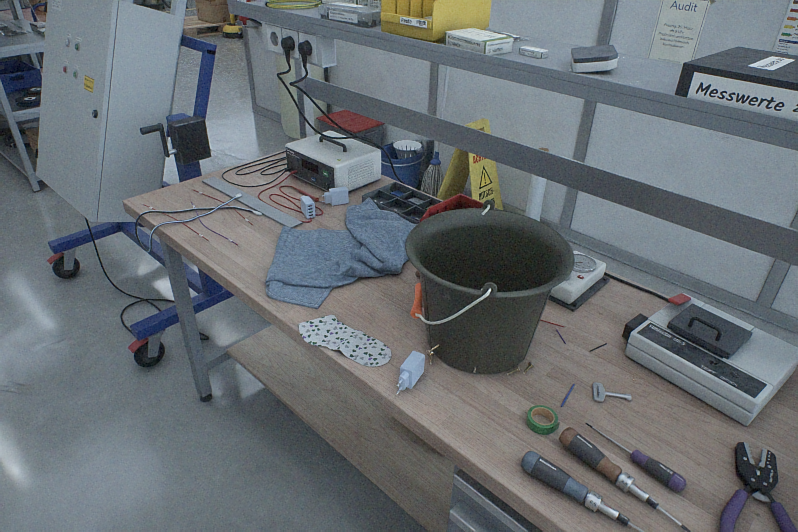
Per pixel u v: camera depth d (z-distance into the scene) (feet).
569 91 3.352
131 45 6.500
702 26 8.031
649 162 9.314
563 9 9.340
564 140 10.248
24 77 12.673
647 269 10.041
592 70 3.453
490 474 3.047
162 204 5.627
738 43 7.809
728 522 2.767
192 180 6.115
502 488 3.012
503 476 3.036
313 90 6.454
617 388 3.606
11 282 9.392
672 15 8.245
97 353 7.983
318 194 5.885
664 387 3.621
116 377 7.594
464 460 3.163
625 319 4.208
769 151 8.047
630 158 9.514
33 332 8.337
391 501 6.108
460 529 3.777
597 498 2.835
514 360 3.677
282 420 7.025
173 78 7.002
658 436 3.286
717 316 3.818
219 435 6.811
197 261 4.864
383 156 12.628
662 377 3.698
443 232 3.917
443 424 3.330
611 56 3.406
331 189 5.628
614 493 2.962
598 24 9.037
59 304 8.916
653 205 4.163
